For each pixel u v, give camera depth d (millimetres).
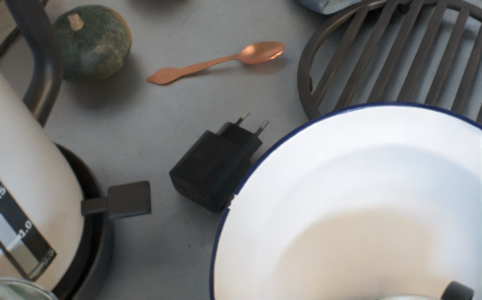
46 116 517
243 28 642
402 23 632
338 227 448
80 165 526
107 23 590
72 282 464
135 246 502
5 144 395
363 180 443
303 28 637
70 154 533
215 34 640
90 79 588
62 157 483
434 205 446
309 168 418
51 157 452
